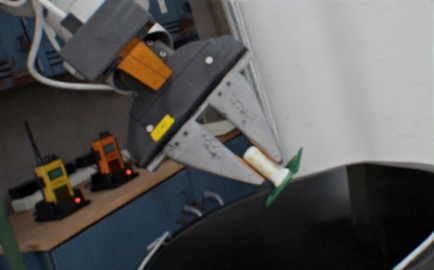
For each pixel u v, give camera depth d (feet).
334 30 3.060
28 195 4.868
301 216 2.329
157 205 4.640
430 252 1.420
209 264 2.160
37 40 1.571
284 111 3.319
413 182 2.079
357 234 2.284
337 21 3.032
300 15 3.127
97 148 4.692
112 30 1.400
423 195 2.042
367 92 3.047
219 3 8.100
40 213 4.258
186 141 1.714
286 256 2.319
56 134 5.588
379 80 3.001
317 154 3.288
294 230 2.327
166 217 4.702
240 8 3.287
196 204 5.046
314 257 2.329
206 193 5.167
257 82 3.250
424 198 2.040
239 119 1.711
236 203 2.281
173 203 4.802
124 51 1.450
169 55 1.791
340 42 3.059
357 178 2.305
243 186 5.693
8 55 4.275
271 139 1.690
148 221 4.525
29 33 4.463
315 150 3.287
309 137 3.283
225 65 1.742
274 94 3.325
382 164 2.214
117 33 1.402
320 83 3.179
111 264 4.143
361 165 2.308
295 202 2.331
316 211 2.326
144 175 4.843
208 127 6.261
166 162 5.111
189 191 4.999
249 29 3.294
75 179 5.246
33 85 5.467
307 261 2.328
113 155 4.786
